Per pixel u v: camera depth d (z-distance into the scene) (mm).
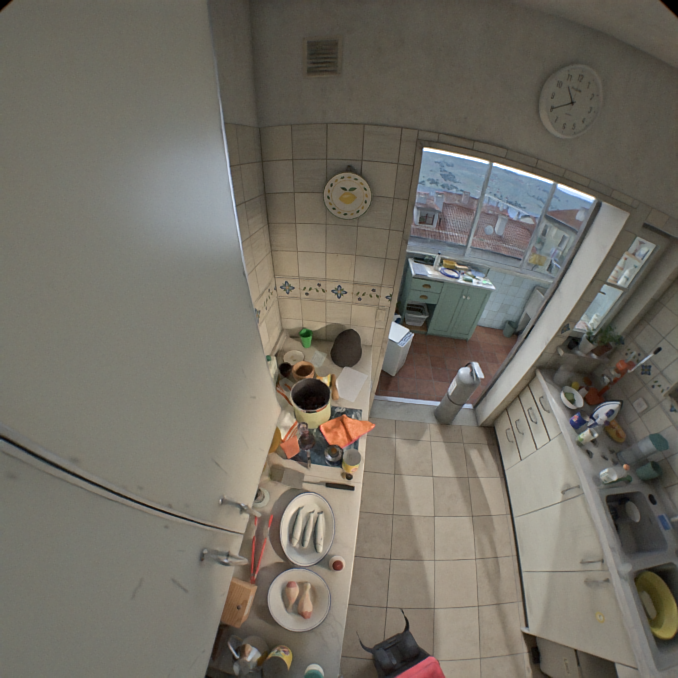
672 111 347
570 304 1084
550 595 799
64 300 90
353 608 1093
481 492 1631
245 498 380
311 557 713
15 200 54
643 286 911
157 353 173
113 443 129
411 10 407
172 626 156
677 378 726
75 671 60
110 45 61
